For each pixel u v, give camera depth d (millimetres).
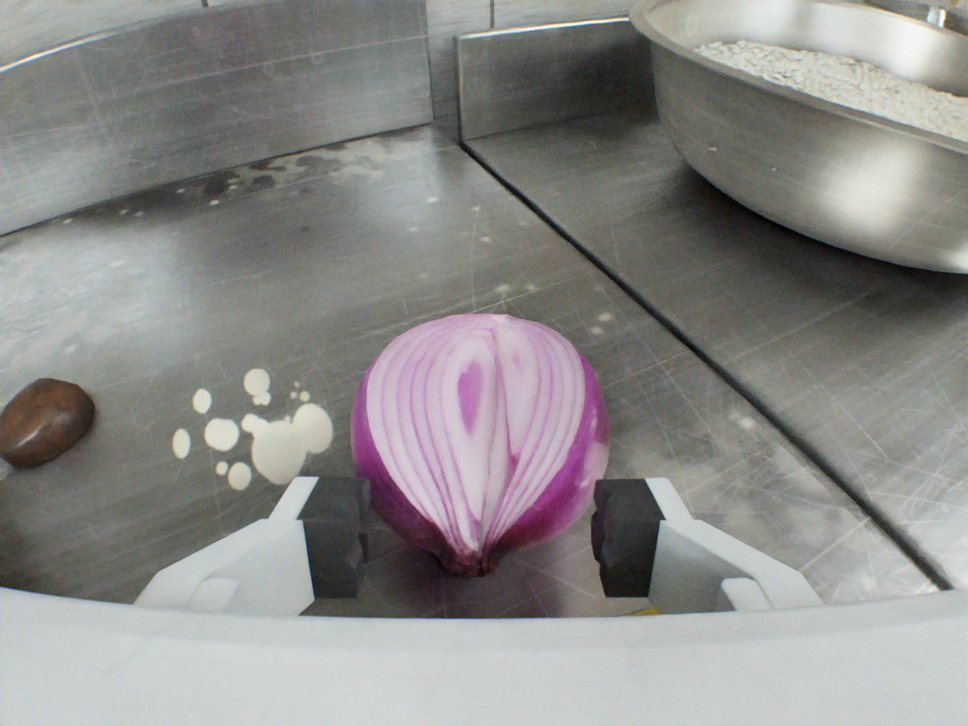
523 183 372
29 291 255
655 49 305
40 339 228
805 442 216
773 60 374
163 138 315
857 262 308
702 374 214
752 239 323
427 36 354
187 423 195
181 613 59
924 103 354
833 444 213
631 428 195
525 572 156
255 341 227
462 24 383
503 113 422
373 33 336
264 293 251
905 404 228
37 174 288
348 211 305
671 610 94
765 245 319
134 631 54
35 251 283
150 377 212
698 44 407
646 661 54
